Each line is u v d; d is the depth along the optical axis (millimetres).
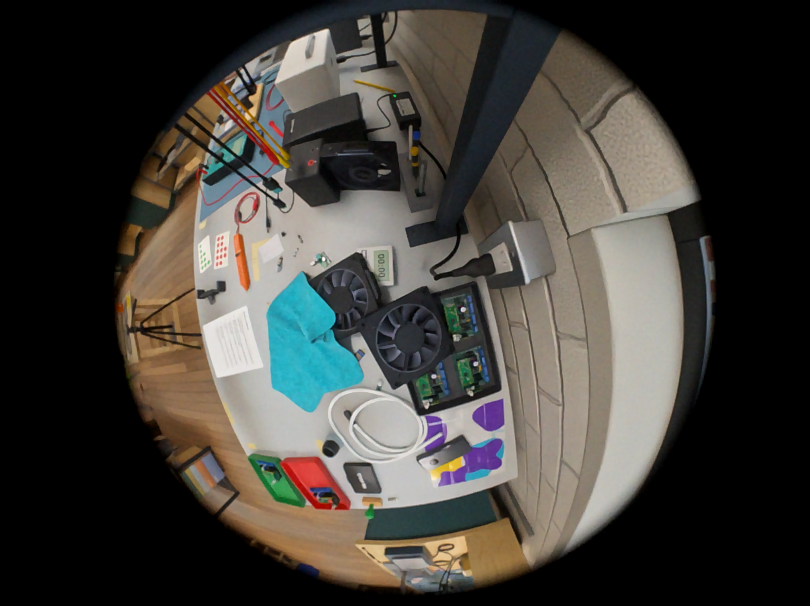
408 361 306
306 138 316
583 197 133
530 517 316
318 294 352
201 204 389
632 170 75
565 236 174
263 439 368
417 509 663
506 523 447
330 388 369
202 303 381
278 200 218
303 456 367
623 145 72
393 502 362
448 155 432
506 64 59
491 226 345
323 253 380
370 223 386
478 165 165
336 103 311
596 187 115
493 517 511
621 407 127
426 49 264
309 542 1161
